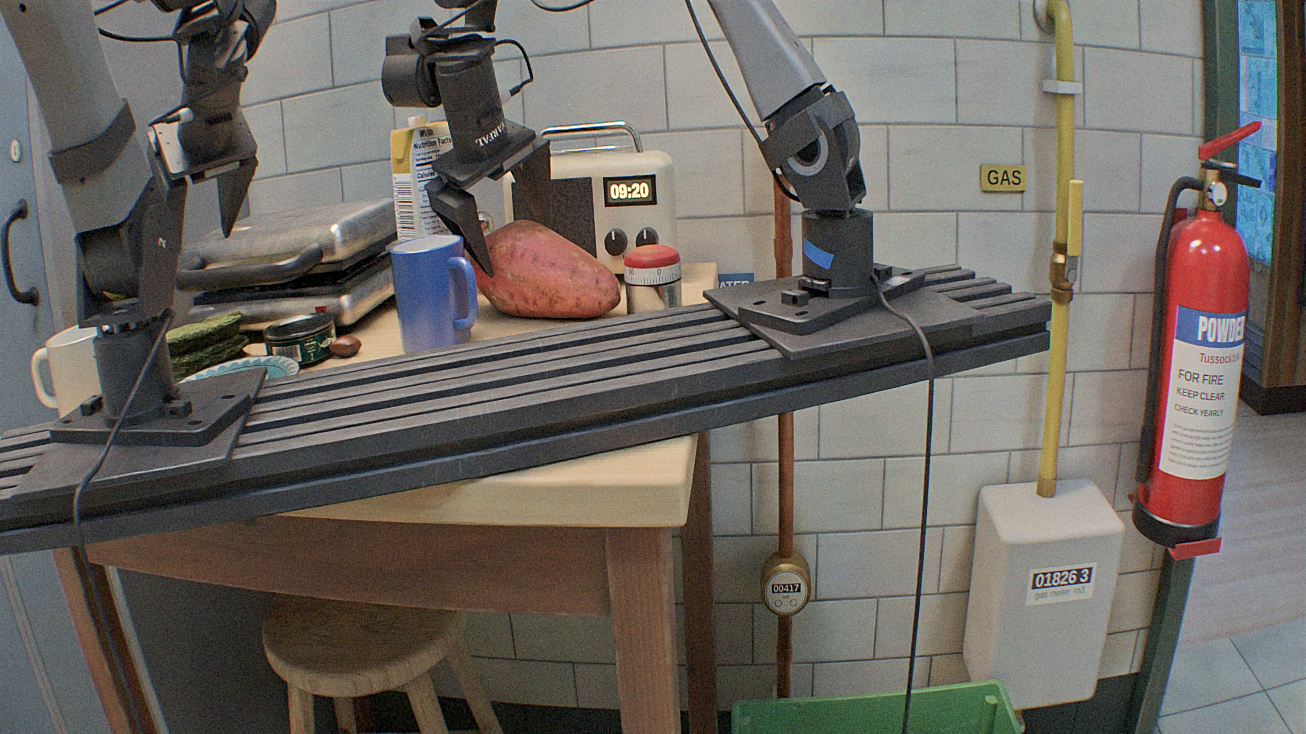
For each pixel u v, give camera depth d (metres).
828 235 0.661
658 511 0.546
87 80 0.428
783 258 1.038
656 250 0.859
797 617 1.232
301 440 0.517
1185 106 0.965
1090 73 0.978
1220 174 0.881
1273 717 1.131
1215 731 1.158
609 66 1.060
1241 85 2.773
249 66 1.111
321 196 1.150
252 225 0.950
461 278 0.820
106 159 0.456
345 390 0.603
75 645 0.881
